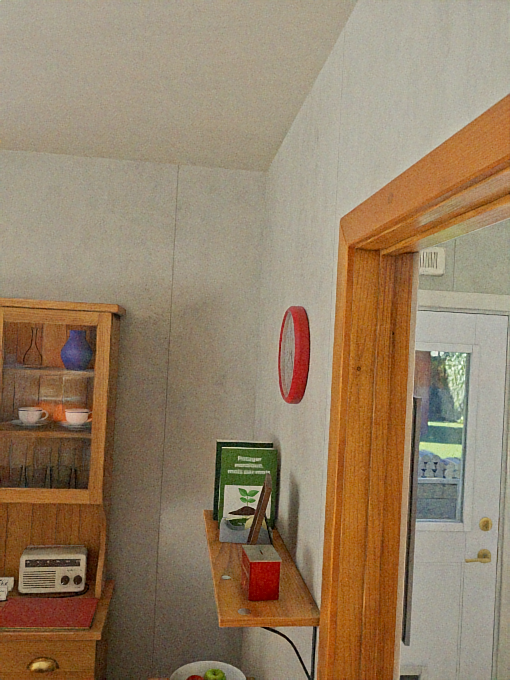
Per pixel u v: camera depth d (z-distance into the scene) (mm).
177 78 1689
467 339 2675
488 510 2683
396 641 1202
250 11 1329
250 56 1537
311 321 1549
